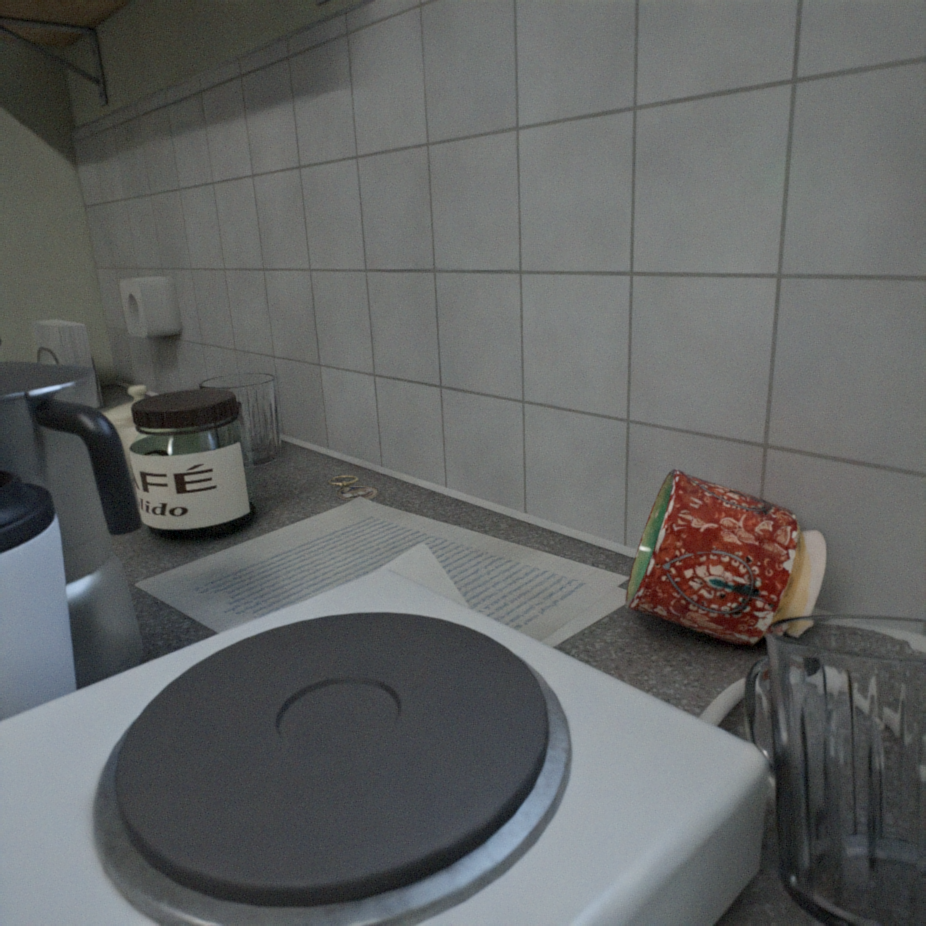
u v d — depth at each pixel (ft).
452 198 1.940
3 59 3.666
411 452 2.342
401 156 2.047
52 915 0.641
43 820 0.749
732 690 1.158
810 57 1.237
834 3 1.192
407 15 1.902
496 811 0.688
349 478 2.442
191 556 1.886
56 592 1.034
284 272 2.650
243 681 0.906
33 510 0.988
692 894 0.724
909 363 1.238
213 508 1.932
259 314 2.860
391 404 2.360
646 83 1.465
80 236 4.062
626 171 1.545
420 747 0.776
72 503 1.219
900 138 1.170
